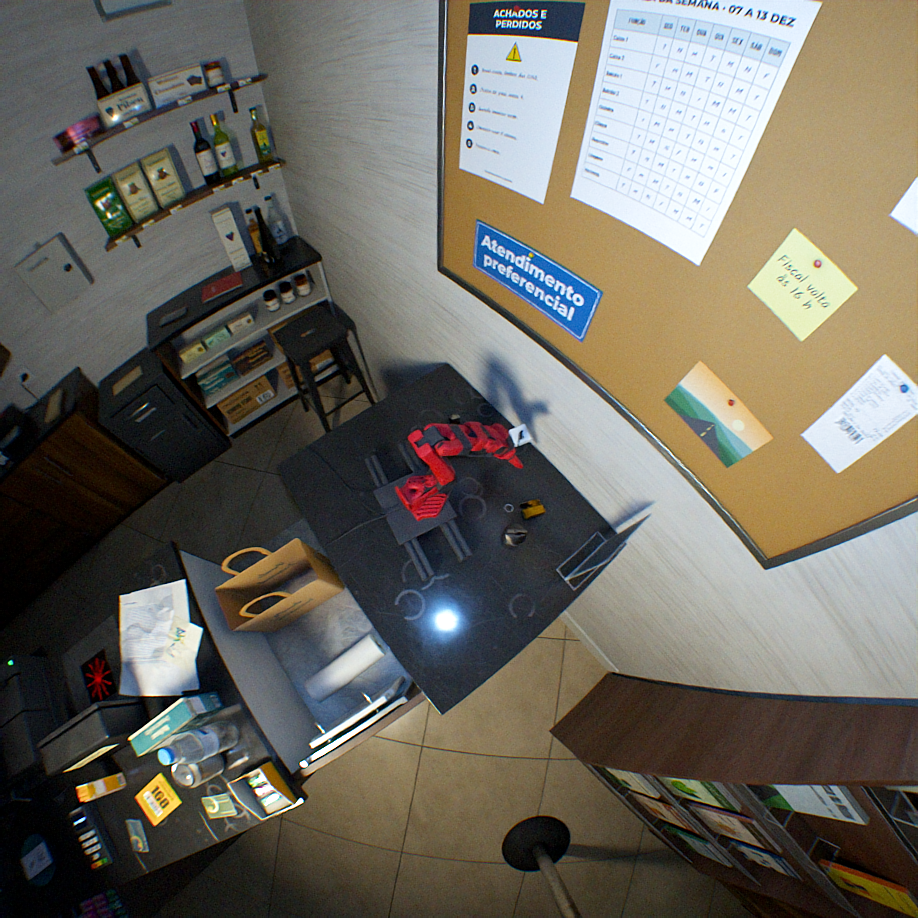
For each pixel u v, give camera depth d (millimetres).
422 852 939
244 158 1035
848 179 122
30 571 1102
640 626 926
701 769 486
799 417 292
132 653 567
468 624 680
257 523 1683
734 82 142
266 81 755
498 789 1114
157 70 508
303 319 1509
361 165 729
